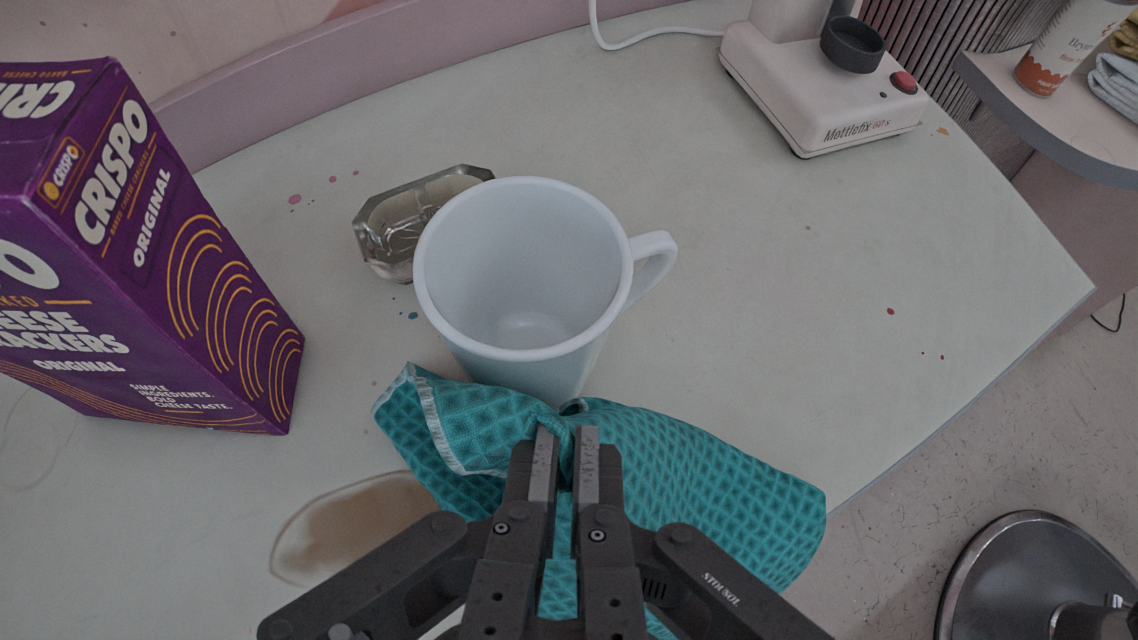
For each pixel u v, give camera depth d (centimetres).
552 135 41.5
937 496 114.7
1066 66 51.6
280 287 35.5
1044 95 55.3
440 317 22.7
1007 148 96.5
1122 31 55.4
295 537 28.8
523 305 33.0
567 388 27.7
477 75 44.3
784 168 40.8
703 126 42.4
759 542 28.0
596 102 43.1
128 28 30.0
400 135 41.3
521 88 43.7
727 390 33.2
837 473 31.0
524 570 12.5
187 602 26.5
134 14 29.5
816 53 40.5
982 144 85.9
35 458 29.4
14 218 12.9
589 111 42.7
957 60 59.9
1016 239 39.2
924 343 34.8
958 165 42.3
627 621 11.3
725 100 43.8
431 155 40.5
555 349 22.2
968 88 64.5
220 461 30.4
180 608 26.3
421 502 29.9
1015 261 38.2
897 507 113.9
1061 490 114.1
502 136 41.3
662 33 47.5
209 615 26.4
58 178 13.2
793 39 40.7
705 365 33.8
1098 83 57.0
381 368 33.3
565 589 22.1
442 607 14.2
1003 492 114.5
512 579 12.2
